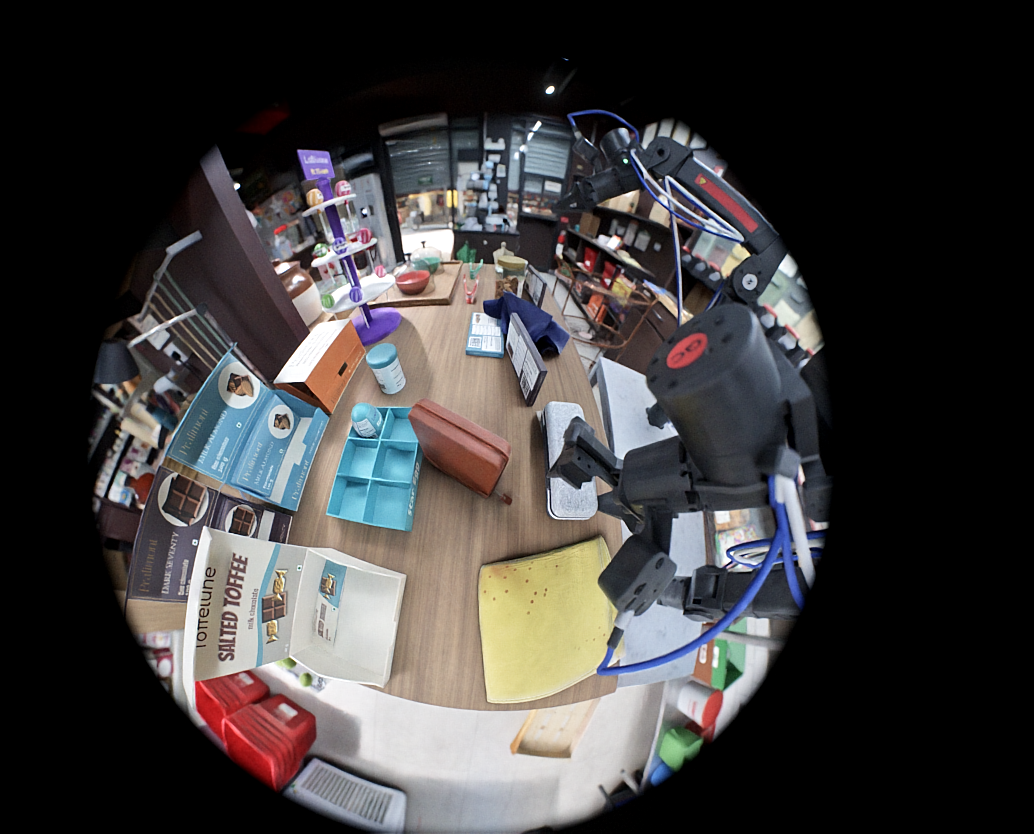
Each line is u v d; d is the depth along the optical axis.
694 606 0.123
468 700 0.133
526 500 0.244
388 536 0.228
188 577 0.089
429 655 0.162
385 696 0.603
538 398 0.319
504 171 1.475
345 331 0.309
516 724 0.513
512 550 0.217
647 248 1.039
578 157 1.046
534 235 2.326
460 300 0.486
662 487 0.092
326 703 0.522
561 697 0.125
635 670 0.051
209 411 0.145
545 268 2.793
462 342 0.390
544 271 2.842
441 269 0.619
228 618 0.069
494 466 0.151
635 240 1.152
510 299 0.346
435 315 0.449
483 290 0.520
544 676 0.132
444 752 0.427
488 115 0.787
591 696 0.118
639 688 0.481
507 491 0.251
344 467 0.252
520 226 2.240
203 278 0.149
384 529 0.231
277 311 0.274
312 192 0.137
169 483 0.090
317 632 0.151
